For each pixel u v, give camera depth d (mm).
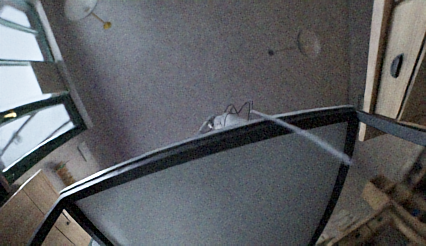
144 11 1073
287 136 466
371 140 1254
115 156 2041
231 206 671
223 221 732
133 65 1554
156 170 508
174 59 1528
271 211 701
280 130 414
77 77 1380
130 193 622
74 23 1013
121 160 2191
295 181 589
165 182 591
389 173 994
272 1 814
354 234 809
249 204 667
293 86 1591
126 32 1251
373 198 939
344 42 845
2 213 360
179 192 620
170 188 608
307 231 855
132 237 807
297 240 914
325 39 942
